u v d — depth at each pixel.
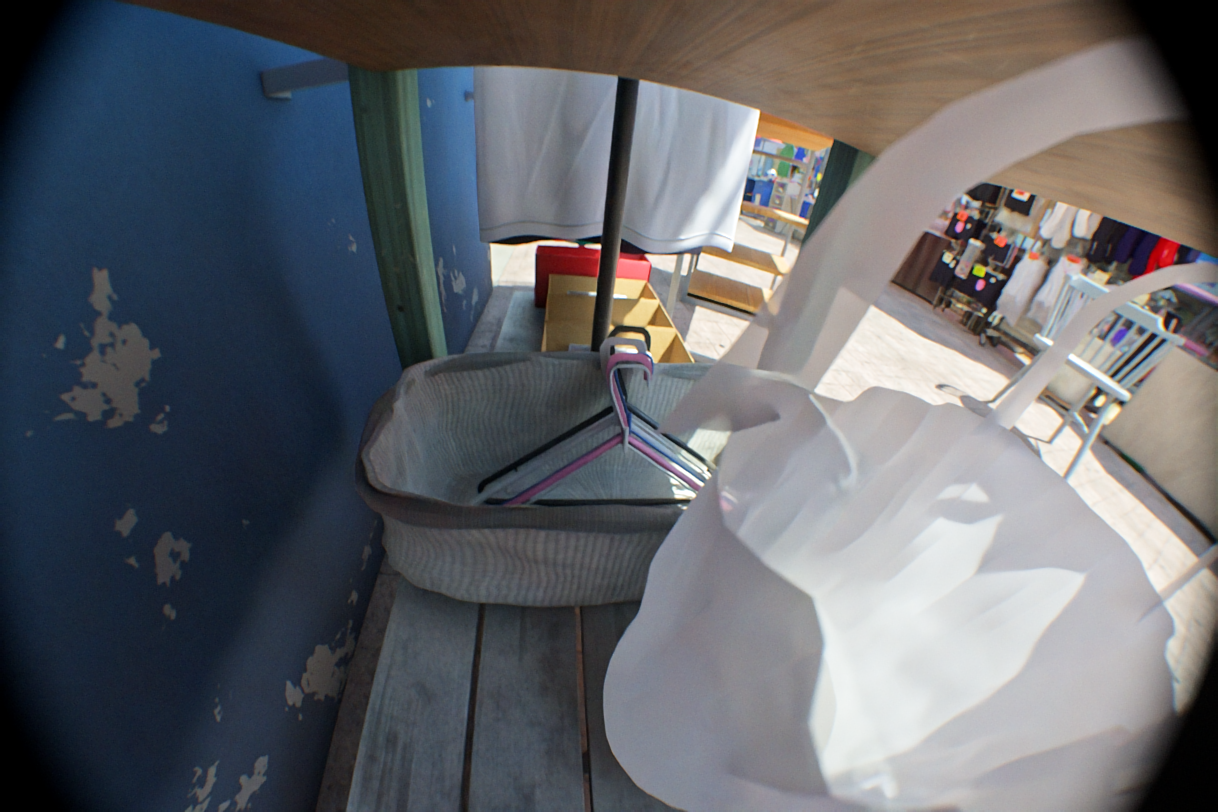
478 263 1.118
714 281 1.683
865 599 0.212
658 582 0.165
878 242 0.062
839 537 0.202
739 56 0.126
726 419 0.104
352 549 0.408
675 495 0.421
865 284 0.070
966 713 0.101
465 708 0.226
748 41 0.107
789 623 0.061
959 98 0.080
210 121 0.152
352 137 0.340
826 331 0.080
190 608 0.160
